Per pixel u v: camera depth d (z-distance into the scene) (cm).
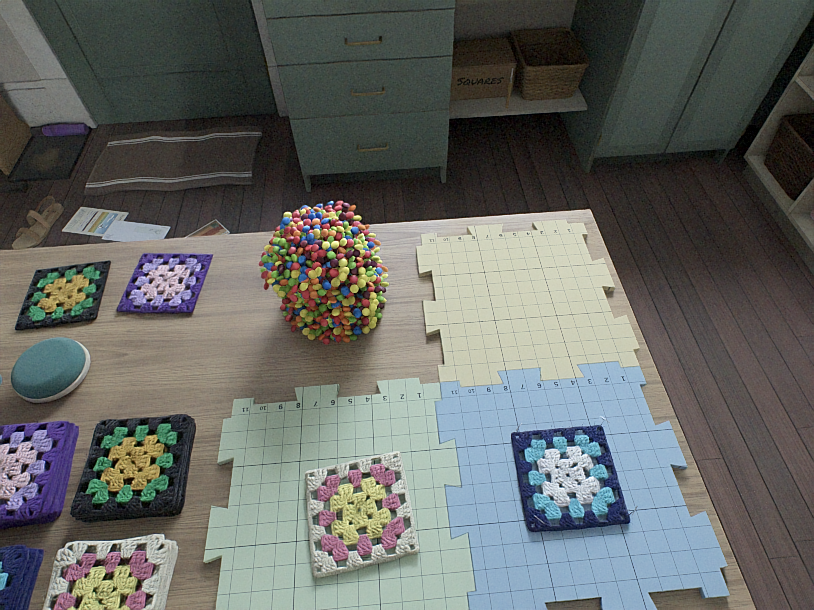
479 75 206.8
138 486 65.9
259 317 85.1
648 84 185.5
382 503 65.7
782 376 161.5
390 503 65.6
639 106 192.6
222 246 94.7
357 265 75.8
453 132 237.7
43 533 65.7
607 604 59.3
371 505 65.5
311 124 187.4
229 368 79.5
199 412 75.3
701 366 164.0
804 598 125.9
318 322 82.1
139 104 236.8
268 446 71.0
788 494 140.4
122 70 224.5
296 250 74.6
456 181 217.8
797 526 135.5
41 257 93.7
